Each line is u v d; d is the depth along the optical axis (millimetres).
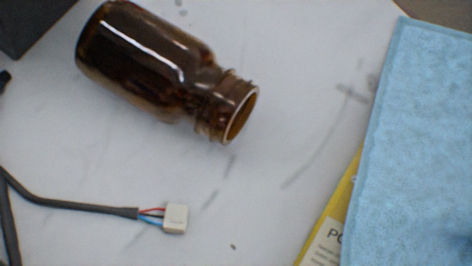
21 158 555
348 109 566
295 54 580
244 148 557
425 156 525
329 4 593
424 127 538
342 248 494
